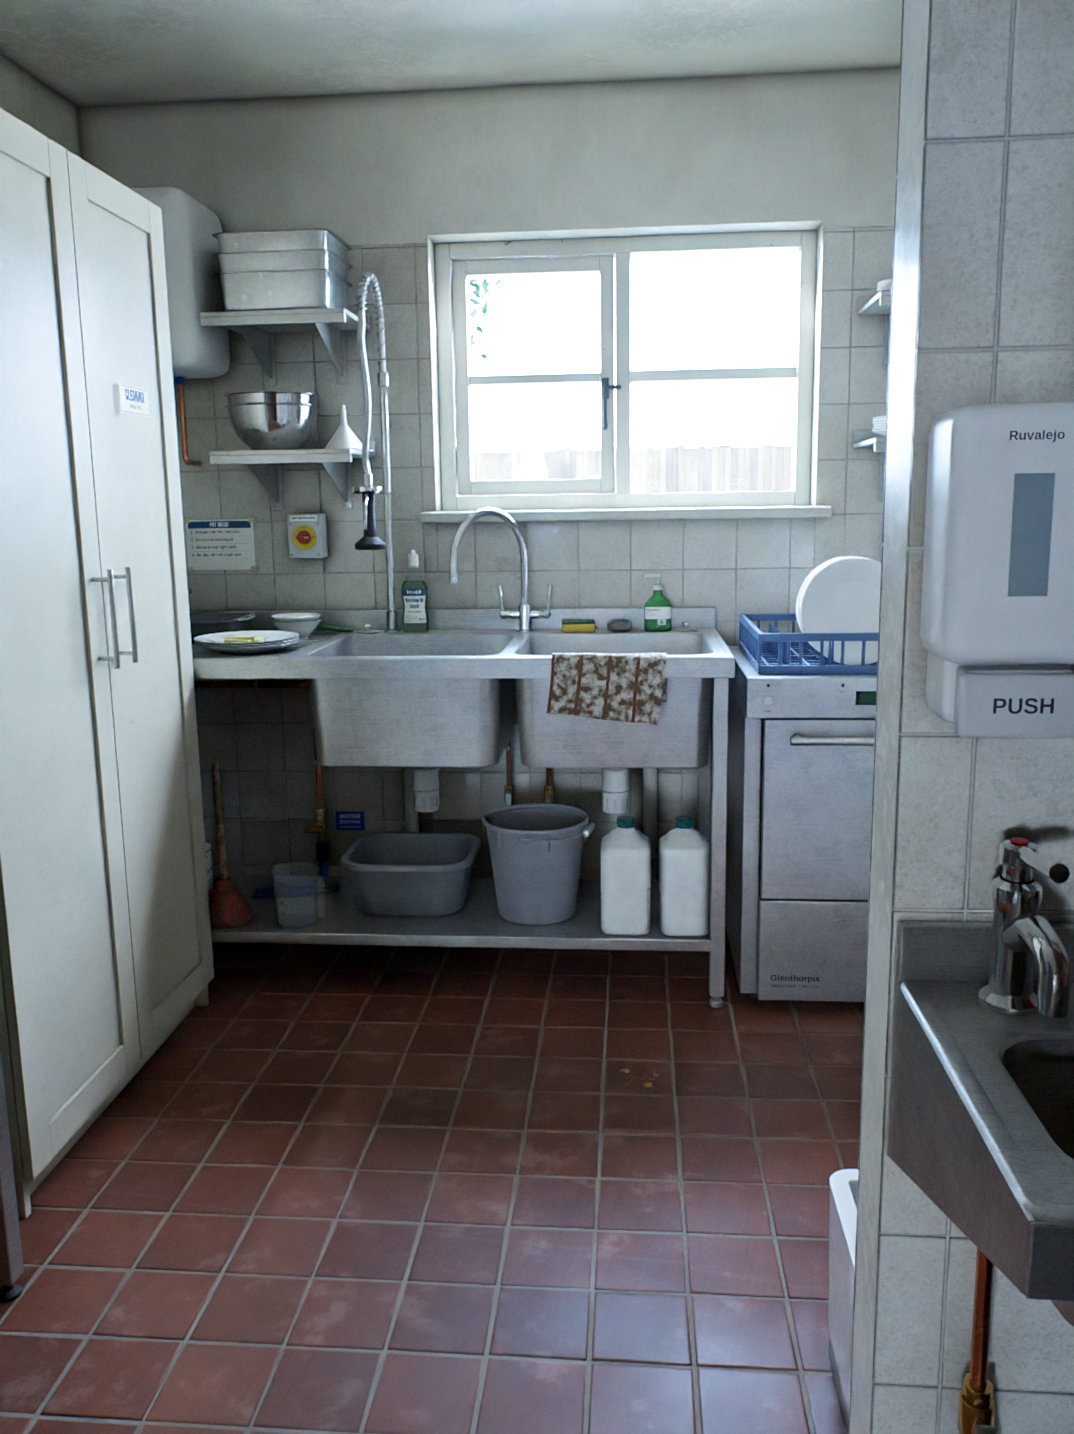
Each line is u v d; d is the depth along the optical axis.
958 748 0.933
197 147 3.204
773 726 2.709
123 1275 1.896
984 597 0.818
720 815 2.772
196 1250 1.955
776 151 3.077
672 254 3.283
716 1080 2.503
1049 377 0.876
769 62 2.967
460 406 3.379
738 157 3.087
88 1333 1.764
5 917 1.950
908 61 0.908
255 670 2.785
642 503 3.370
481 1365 1.686
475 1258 1.924
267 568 3.400
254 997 2.968
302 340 3.273
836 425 3.188
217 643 2.853
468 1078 2.528
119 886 2.377
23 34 2.720
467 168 3.152
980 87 0.845
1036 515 0.805
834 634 2.700
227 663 2.788
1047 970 0.811
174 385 3.328
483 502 3.409
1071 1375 1.022
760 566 3.275
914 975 0.957
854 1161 2.187
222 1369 1.683
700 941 2.833
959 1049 0.839
